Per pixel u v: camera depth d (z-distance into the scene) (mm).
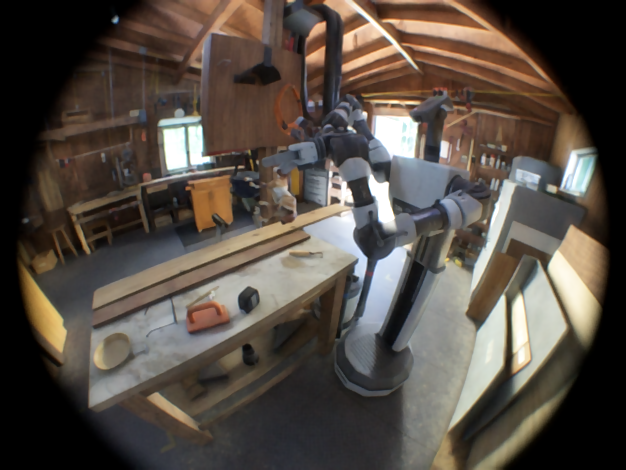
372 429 848
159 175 3159
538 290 777
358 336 1252
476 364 1013
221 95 782
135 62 1866
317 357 1351
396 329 1081
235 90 818
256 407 966
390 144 3928
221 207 3111
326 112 1044
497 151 2035
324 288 933
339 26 806
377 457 686
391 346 1134
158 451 566
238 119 905
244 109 902
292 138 1200
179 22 1259
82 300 1371
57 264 1786
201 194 2811
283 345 1164
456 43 1265
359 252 2738
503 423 525
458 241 2998
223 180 2931
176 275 772
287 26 875
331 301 1064
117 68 1727
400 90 2851
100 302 529
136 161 2709
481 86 1828
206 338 534
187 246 2668
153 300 612
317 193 4149
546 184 1244
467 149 2493
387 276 2265
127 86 2000
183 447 633
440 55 1723
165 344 480
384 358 1086
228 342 554
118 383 317
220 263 870
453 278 2207
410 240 479
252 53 769
